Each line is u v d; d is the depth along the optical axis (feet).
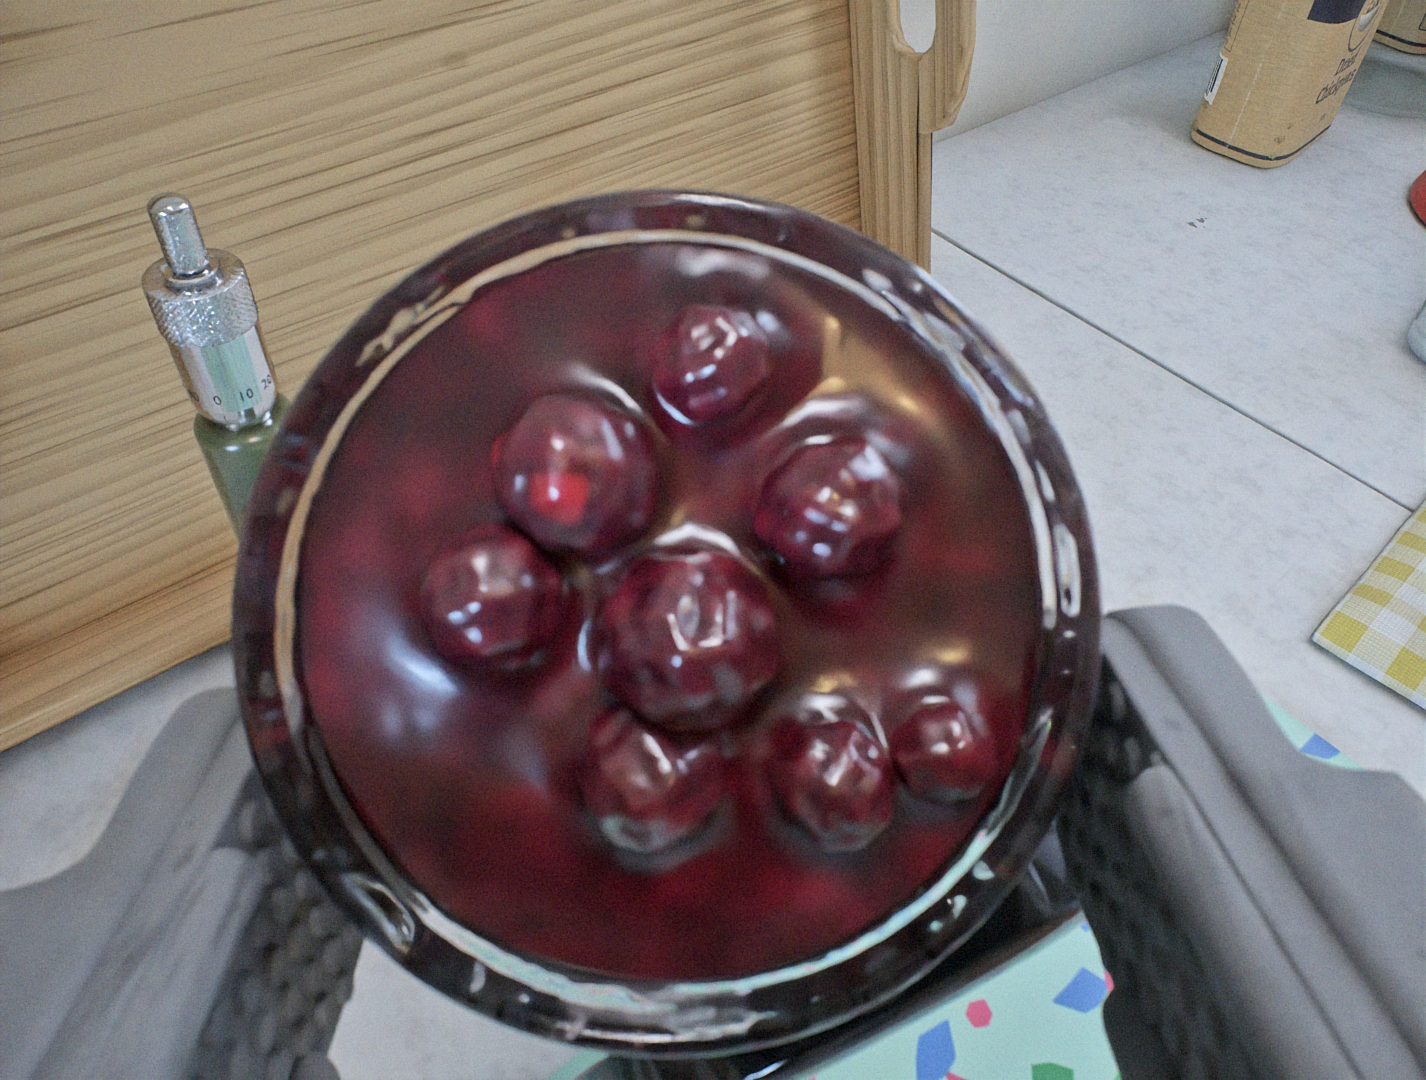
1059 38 2.222
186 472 1.214
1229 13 2.612
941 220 1.946
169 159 1.089
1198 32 2.569
